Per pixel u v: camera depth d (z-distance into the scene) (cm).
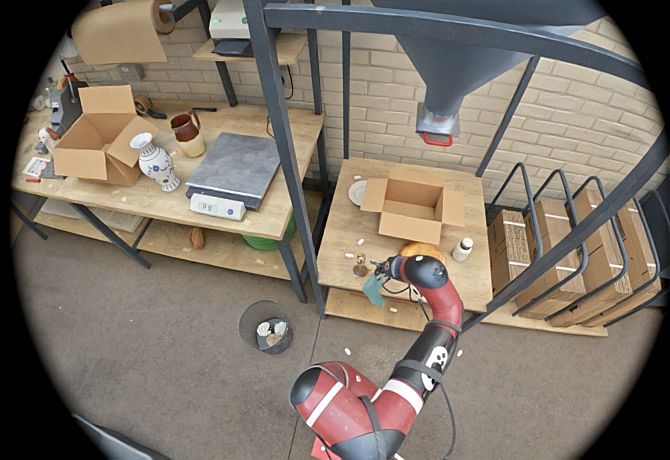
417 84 132.1
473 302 120.4
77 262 198.4
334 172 192.3
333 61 130.7
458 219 124.6
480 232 139.7
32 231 214.2
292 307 181.4
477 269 128.9
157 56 106.0
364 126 157.5
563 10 38.7
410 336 170.9
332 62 131.4
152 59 107.4
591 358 158.3
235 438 141.0
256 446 139.2
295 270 142.9
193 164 129.9
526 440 136.9
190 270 195.8
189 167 128.8
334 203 150.4
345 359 164.2
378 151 170.2
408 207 147.4
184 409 148.0
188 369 160.2
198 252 179.1
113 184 124.2
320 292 138.7
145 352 164.6
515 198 178.9
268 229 109.9
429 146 160.2
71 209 195.6
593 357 158.6
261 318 170.0
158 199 118.7
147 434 139.2
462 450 136.7
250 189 113.7
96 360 160.0
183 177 125.5
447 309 74.4
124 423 141.2
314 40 117.2
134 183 124.1
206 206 111.3
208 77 148.9
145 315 177.6
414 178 137.6
